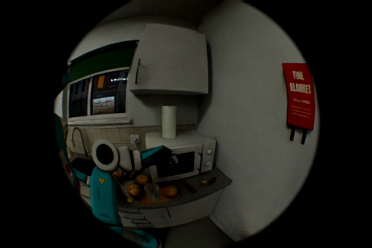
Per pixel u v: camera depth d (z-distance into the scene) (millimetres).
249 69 426
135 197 354
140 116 815
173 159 201
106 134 678
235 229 285
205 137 729
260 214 196
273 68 266
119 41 525
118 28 423
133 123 796
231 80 584
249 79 446
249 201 356
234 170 570
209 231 446
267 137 364
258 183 354
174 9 484
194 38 578
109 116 776
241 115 540
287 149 228
